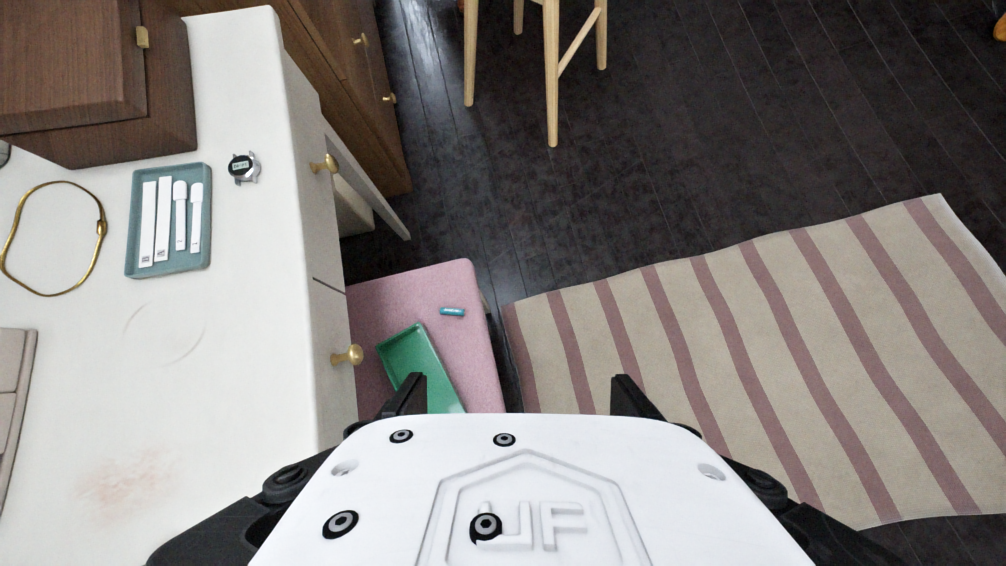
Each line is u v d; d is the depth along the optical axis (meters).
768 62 1.435
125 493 0.428
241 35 0.597
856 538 0.101
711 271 1.228
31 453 0.445
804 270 1.213
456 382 0.730
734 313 1.187
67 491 0.432
